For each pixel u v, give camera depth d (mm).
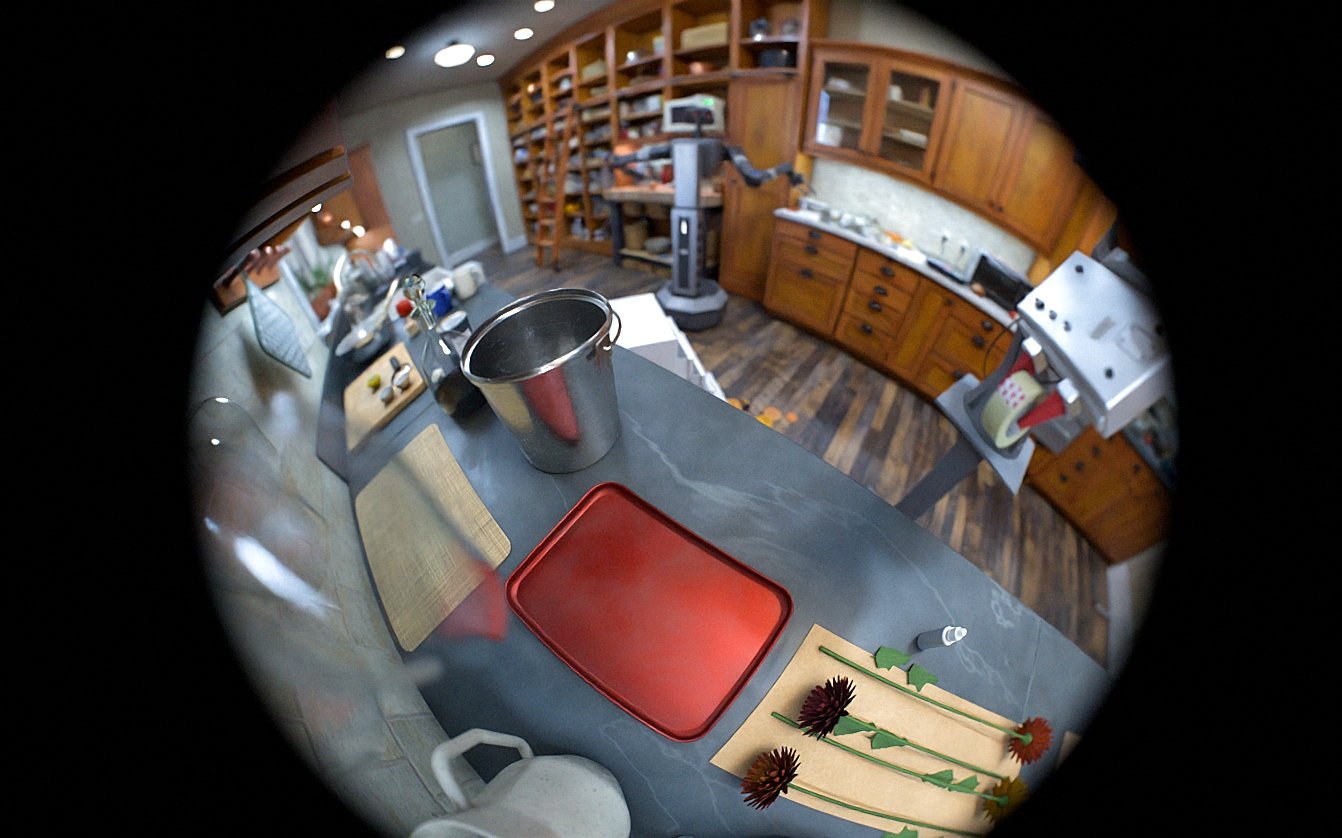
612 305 1155
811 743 207
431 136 2092
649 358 1038
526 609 301
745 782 168
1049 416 99
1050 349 96
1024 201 620
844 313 1843
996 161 592
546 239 3723
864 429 1665
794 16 596
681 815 160
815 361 2025
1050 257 688
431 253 2890
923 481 831
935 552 336
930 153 845
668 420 479
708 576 335
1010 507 1279
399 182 1826
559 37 1049
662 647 286
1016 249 951
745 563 350
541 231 2886
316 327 480
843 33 577
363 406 493
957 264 1379
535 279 2981
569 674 264
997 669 205
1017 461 490
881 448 1582
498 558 340
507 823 63
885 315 1635
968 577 303
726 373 1918
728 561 343
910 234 1503
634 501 390
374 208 1497
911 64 473
